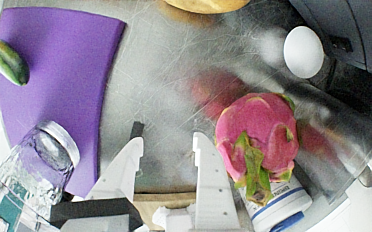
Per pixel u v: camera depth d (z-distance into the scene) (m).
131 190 0.060
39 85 0.082
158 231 0.336
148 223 0.253
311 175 0.101
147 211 0.217
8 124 0.083
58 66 0.081
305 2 0.067
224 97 0.140
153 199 0.202
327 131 0.084
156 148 0.162
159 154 0.167
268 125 0.066
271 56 0.121
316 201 0.145
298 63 0.096
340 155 0.067
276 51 0.119
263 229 0.115
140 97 0.127
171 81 0.124
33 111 0.092
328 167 0.077
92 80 0.097
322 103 0.099
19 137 0.100
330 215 0.110
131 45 0.100
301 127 0.113
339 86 0.147
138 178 0.187
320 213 0.128
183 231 0.154
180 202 0.208
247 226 0.225
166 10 0.089
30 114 0.092
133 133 0.135
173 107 0.138
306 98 0.116
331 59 0.127
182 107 0.139
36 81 0.078
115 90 0.118
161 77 0.120
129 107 0.130
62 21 0.061
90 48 0.083
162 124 0.146
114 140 0.147
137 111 0.133
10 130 0.089
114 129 0.140
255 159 0.058
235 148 0.069
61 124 0.110
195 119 0.149
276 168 0.057
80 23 0.068
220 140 0.090
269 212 0.119
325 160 0.081
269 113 0.070
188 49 0.110
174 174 0.191
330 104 0.092
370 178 0.053
